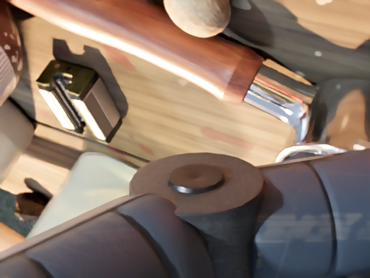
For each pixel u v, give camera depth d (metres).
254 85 0.271
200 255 0.069
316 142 0.250
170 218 0.070
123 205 0.071
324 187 0.078
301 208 0.075
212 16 0.248
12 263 0.062
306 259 0.076
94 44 0.348
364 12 0.233
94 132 0.397
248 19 0.268
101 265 0.064
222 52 0.271
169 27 0.272
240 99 0.274
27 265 0.062
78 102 0.370
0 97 0.335
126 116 0.405
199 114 0.357
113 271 0.064
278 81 0.272
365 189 0.077
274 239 0.074
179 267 0.067
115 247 0.065
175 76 0.335
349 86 0.259
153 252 0.067
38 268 0.062
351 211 0.076
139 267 0.065
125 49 0.281
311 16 0.249
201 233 0.071
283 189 0.076
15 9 0.358
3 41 0.317
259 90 0.272
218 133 0.365
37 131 0.507
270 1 0.253
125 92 0.378
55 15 0.277
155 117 0.386
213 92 0.278
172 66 0.276
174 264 0.067
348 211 0.076
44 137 0.511
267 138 0.343
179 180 0.076
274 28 0.265
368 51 0.249
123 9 0.272
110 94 0.390
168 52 0.273
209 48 0.271
